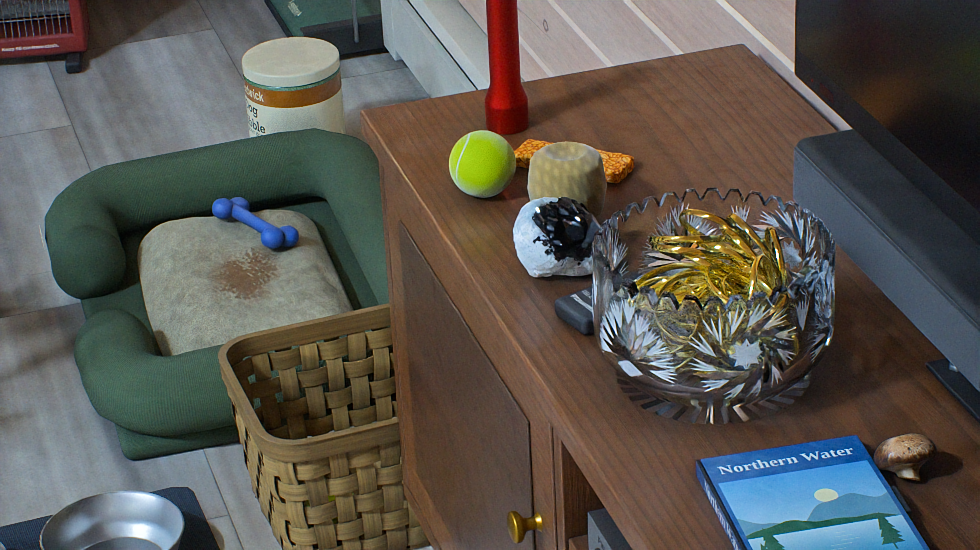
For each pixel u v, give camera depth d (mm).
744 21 2759
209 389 3083
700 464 1946
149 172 3596
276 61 3741
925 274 2011
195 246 3456
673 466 1970
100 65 4259
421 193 2419
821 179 2182
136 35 4369
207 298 3320
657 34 3045
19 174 3893
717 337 1960
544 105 2586
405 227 2551
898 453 1915
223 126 4015
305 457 2797
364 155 3580
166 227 3522
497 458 2340
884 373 2080
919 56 2025
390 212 2610
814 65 2244
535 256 2216
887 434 1997
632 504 1925
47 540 2905
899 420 2014
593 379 2094
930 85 2015
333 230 3608
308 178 3632
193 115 4058
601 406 2055
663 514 1911
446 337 2452
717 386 1982
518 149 2463
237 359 3005
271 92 3711
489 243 2320
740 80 2618
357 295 3432
